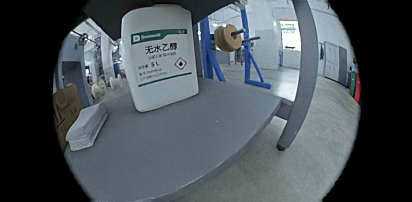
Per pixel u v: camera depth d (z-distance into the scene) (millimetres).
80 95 519
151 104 188
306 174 97
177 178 64
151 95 183
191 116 165
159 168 73
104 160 56
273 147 250
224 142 105
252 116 147
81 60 406
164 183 57
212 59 560
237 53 6276
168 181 60
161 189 51
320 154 115
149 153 90
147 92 176
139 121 154
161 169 72
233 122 139
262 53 2224
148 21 126
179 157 88
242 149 101
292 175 127
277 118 390
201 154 92
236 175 194
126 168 61
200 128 134
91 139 71
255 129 118
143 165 72
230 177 191
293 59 3275
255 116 145
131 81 153
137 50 137
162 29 151
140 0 104
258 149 261
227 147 98
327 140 133
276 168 175
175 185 57
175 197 57
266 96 213
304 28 84
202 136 118
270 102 182
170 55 182
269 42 1909
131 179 51
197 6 217
